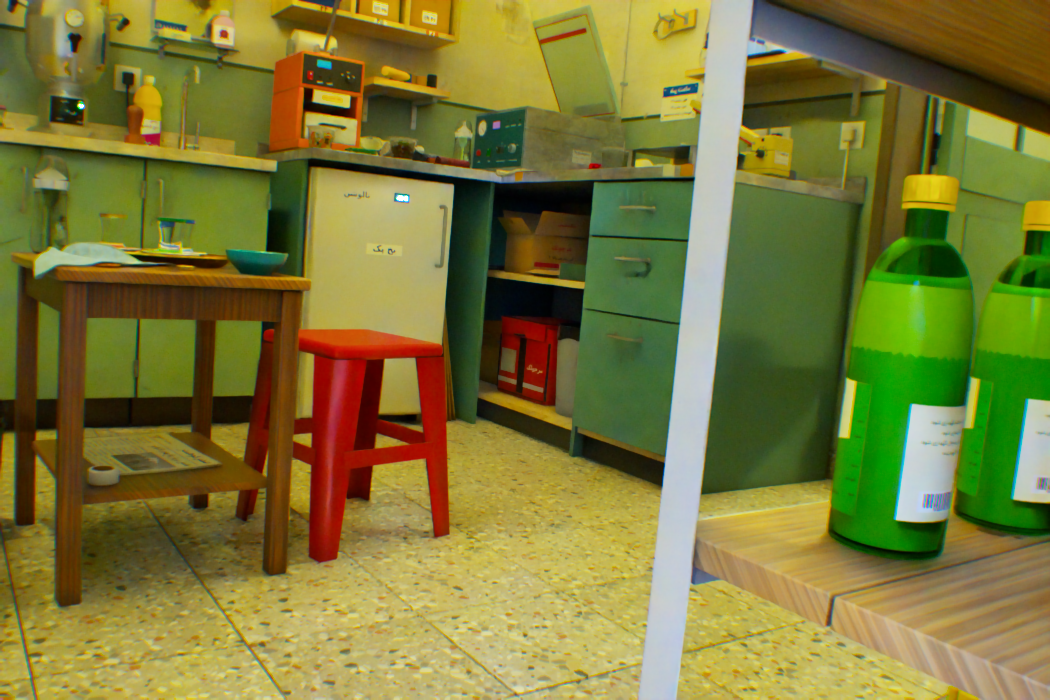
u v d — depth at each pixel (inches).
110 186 98.88
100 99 113.49
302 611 58.14
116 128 114.38
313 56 114.03
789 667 55.73
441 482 75.60
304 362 111.94
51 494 77.42
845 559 20.81
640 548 77.25
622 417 101.68
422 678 50.54
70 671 47.32
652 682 22.69
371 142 120.51
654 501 93.05
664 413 95.93
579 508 88.09
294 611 58.02
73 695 44.89
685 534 21.79
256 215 108.57
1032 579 20.32
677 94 132.63
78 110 103.01
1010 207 116.39
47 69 100.83
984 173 110.75
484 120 132.62
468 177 119.37
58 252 58.40
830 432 108.63
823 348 105.57
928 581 19.69
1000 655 15.85
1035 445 23.57
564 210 154.28
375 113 134.86
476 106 144.29
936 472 20.70
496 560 71.21
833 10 22.14
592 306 106.43
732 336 96.50
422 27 128.39
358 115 118.62
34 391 67.98
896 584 19.35
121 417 105.62
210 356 76.23
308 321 111.06
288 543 70.87
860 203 105.65
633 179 100.28
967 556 21.73
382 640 54.99
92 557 63.89
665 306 95.95
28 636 50.72
